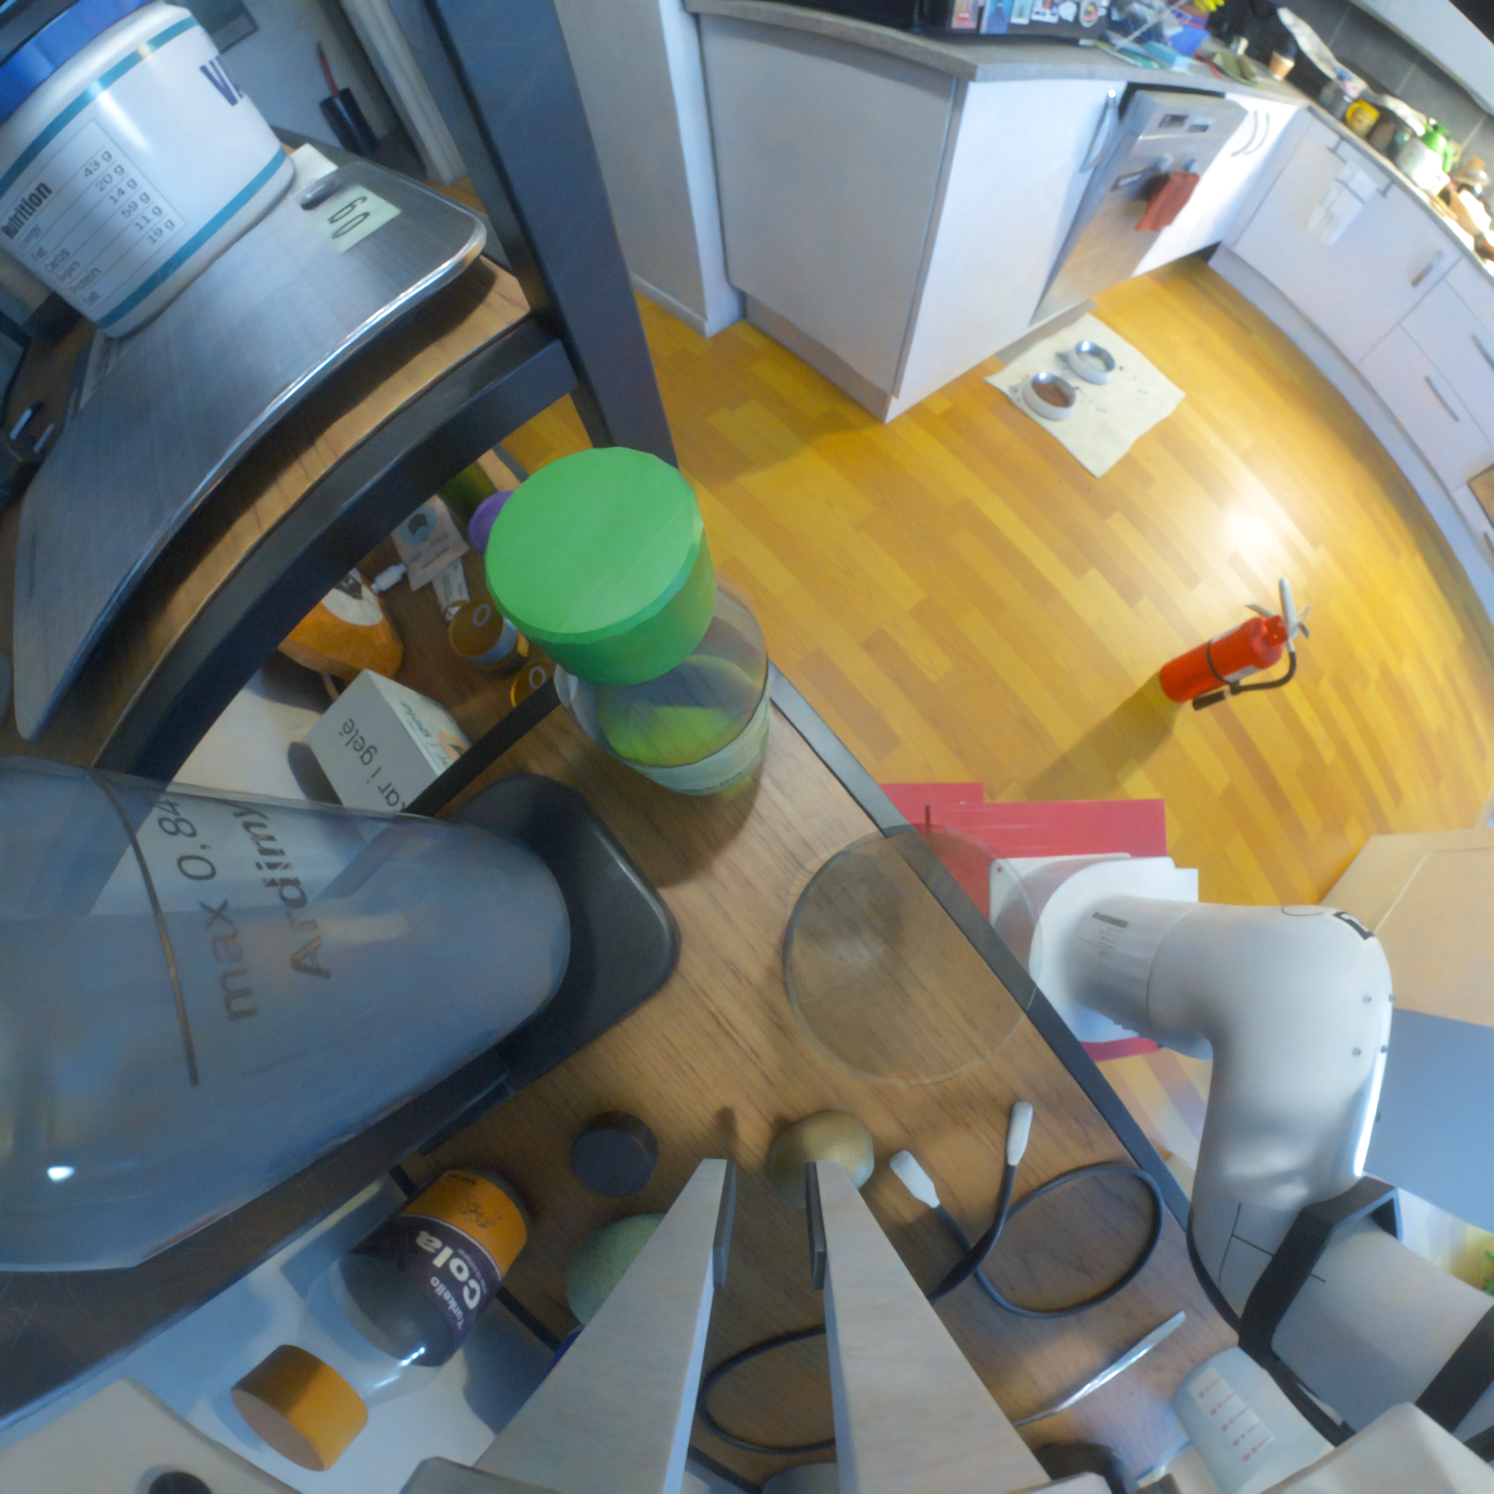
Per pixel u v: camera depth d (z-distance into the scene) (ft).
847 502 3.961
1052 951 1.070
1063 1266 0.750
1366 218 1.776
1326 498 3.644
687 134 2.350
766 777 0.914
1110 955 0.879
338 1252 0.684
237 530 0.386
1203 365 3.925
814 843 0.895
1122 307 4.074
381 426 0.389
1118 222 2.463
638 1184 0.781
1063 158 1.809
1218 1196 0.481
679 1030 0.873
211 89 0.230
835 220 2.484
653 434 0.549
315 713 1.938
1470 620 3.283
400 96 3.524
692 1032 0.871
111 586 0.329
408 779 1.505
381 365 0.395
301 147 0.551
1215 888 3.376
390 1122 0.530
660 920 0.827
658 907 0.833
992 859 1.344
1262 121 1.591
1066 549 3.787
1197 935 0.681
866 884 0.880
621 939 0.828
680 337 4.309
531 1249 0.835
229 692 0.422
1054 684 3.672
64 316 0.552
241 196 0.419
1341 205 1.861
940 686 3.736
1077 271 2.965
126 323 0.450
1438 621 3.350
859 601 3.855
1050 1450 0.622
